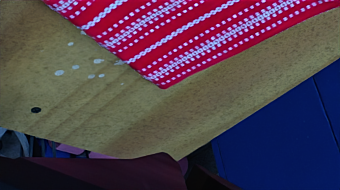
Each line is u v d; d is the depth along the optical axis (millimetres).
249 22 400
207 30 402
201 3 379
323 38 457
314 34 450
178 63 423
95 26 373
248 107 525
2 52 400
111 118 498
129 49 401
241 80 486
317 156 1580
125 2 364
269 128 1723
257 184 1698
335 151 1544
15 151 2239
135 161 102
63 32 395
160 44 404
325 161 1557
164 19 385
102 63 432
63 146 2052
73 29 394
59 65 424
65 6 350
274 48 456
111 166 85
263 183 1684
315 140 1598
